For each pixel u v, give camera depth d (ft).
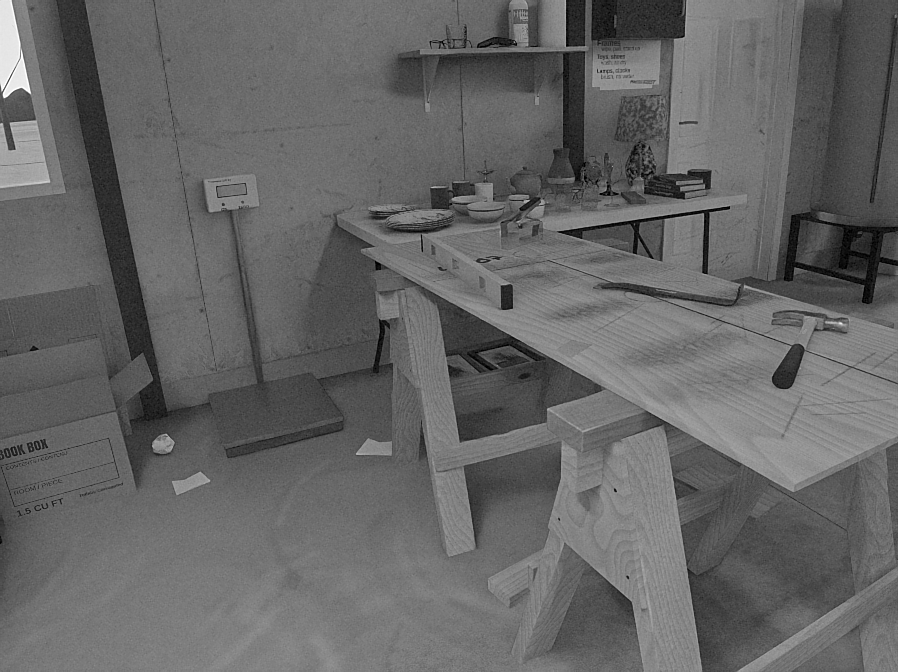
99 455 7.014
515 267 5.807
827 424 2.985
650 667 3.435
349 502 6.971
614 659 4.883
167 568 6.075
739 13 11.752
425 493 7.066
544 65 9.789
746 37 11.967
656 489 3.373
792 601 5.307
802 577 5.559
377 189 9.538
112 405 6.913
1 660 5.054
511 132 10.165
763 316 4.363
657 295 4.886
